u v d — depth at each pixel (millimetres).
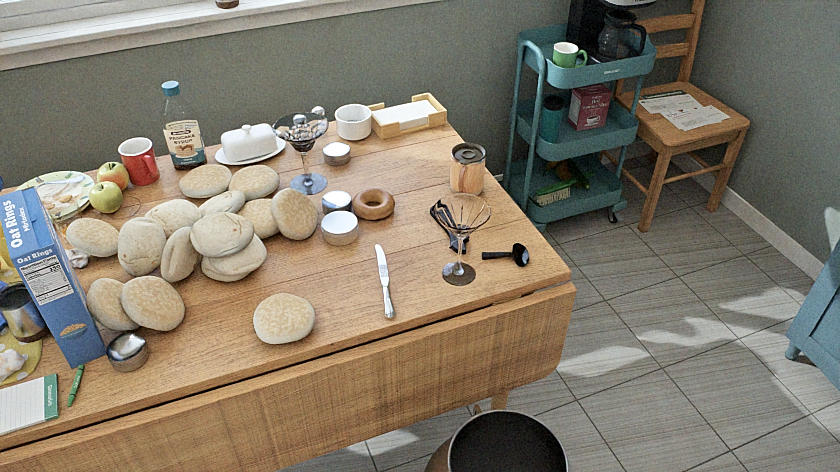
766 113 2493
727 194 2779
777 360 2166
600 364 2154
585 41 2303
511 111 2470
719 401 2041
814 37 2216
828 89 2216
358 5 2101
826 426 1968
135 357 1185
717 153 2791
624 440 1936
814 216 2399
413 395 1423
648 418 1994
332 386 1293
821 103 2255
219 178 1592
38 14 1830
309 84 2223
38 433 1110
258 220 1471
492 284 1381
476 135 2648
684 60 2685
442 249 1464
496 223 1535
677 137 2391
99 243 1386
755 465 1871
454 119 2554
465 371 1443
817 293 1951
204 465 1296
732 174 2739
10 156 1978
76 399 1151
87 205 1548
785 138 2438
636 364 2154
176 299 1291
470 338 1371
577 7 2236
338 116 1812
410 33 2249
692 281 2453
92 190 1514
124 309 1223
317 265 1422
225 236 1305
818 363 2009
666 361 2164
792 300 2379
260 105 2201
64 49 1839
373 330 1283
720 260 2543
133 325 1245
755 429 1963
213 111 2149
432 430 1962
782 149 2464
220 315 1309
